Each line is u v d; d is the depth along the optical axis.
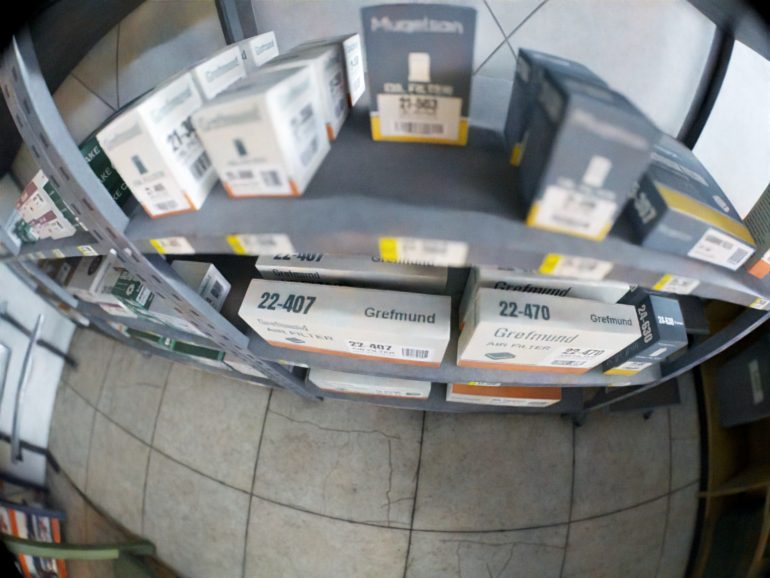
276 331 0.488
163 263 0.324
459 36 0.164
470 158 0.252
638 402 0.707
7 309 0.543
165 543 0.640
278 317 0.440
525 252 0.196
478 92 0.356
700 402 0.805
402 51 0.185
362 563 0.695
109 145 0.148
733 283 0.167
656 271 0.181
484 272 0.400
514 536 0.712
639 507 0.661
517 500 0.783
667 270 0.179
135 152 0.164
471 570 0.660
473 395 0.770
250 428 0.951
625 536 0.608
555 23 0.292
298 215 0.219
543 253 0.193
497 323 0.360
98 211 0.181
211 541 0.692
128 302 0.505
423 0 0.310
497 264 0.213
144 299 0.515
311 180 0.243
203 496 0.792
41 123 0.067
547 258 0.196
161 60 0.356
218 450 0.899
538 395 0.752
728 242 0.147
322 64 0.208
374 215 0.214
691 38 0.153
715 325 0.923
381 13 0.154
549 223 0.196
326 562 0.694
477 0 0.294
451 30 0.161
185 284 0.377
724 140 0.296
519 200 0.219
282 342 0.540
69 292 0.669
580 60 0.341
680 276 0.177
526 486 0.806
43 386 0.828
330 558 0.703
